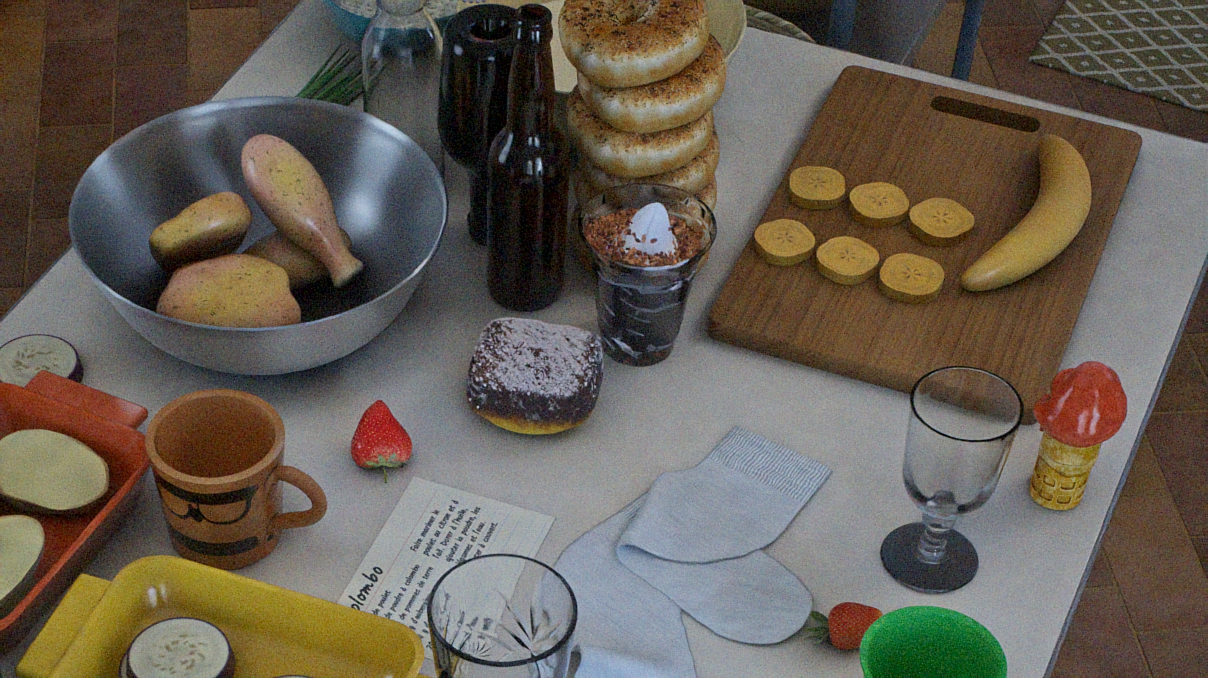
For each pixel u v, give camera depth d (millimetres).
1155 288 1606
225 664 1319
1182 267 1622
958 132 1704
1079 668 2389
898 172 1670
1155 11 3244
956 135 1702
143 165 1576
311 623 1344
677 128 1497
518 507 1452
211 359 1467
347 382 1535
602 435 1499
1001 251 1558
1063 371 1399
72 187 2959
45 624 1325
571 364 1458
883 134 1702
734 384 1535
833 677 1354
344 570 1414
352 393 1527
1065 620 1388
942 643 1263
